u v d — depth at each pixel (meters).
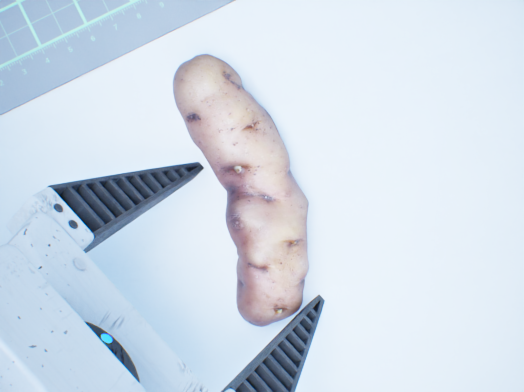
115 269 0.643
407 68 0.646
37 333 0.399
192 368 0.641
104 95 0.646
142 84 0.646
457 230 0.643
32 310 0.404
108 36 0.644
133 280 0.643
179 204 0.644
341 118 0.645
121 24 0.644
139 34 0.644
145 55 0.646
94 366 0.406
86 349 0.408
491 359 0.641
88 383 0.400
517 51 0.646
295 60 0.646
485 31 0.647
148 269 0.643
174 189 0.609
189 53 0.647
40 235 0.504
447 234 0.643
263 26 0.647
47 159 0.645
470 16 0.647
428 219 0.643
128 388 0.410
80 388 0.396
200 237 0.643
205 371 0.641
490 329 0.642
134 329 0.504
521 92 0.646
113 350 0.476
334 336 0.641
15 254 0.414
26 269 0.413
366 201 0.644
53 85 0.643
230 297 0.642
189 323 0.642
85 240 0.529
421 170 0.644
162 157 0.645
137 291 0.642
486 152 0.645
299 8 0.647
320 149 0.645
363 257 0.643
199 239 0.643
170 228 0.643
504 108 0.645
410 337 0.641
